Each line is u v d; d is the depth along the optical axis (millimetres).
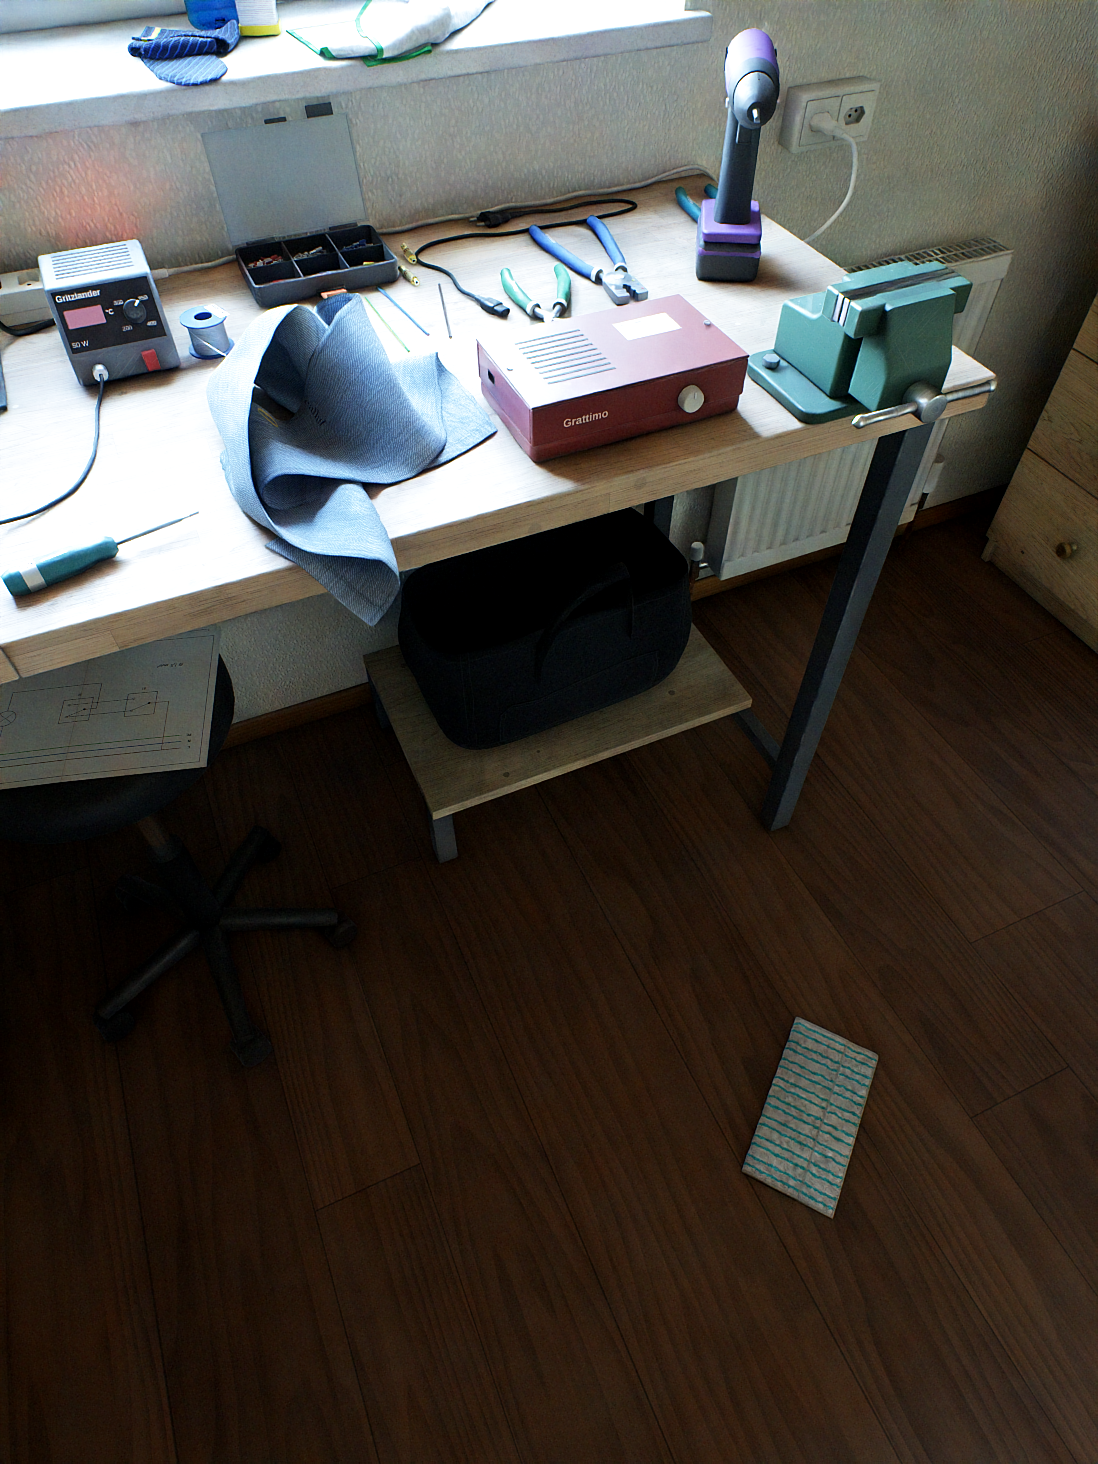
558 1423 1115
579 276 1125
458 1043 1413
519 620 1691
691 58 1231
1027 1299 1196
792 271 1132
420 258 1158
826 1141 1316
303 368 867
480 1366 1152
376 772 1746
